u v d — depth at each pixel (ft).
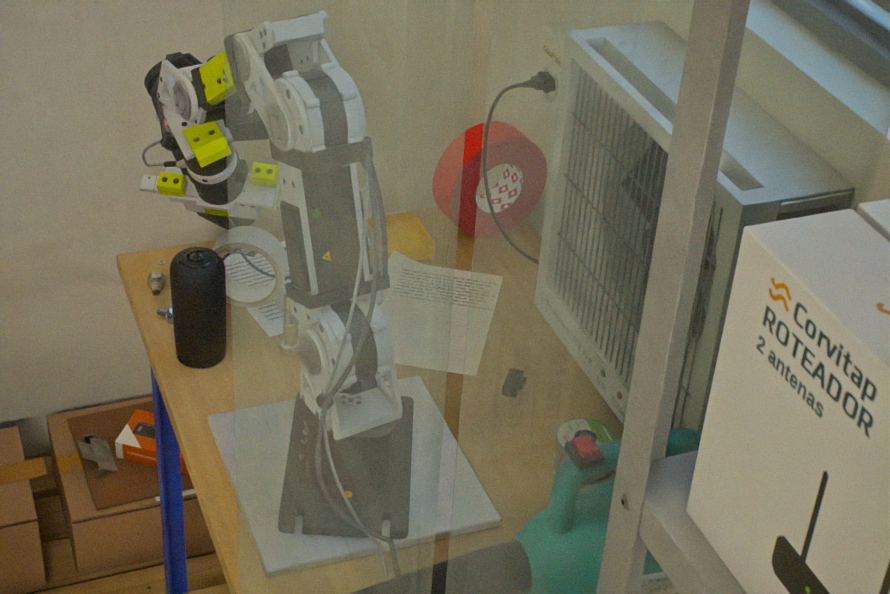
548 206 5.326
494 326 5.719
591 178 5.210
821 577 2.244
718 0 2.143
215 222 5.843
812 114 4.331
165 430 6.503
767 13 4.681
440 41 7.180
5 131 7.143
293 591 4.510
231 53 4.533
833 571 2.209
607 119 5.017
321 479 4.466
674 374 2.643
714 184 2.422
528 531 4.330
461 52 6.937
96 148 7.369
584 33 4.956
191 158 5.225
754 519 2.408
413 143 7.811
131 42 7.121
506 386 5.337
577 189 5.114
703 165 2.267
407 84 7.750
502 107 6.569
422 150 7.691
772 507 2.348
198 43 7.251
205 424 5.142
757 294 2.288
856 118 4.134
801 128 4.396
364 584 4.550
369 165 4.391
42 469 7.418
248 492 4.814
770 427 2.314
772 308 2.253
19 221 7.440
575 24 5.734
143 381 8.276
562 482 4.174
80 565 7.455
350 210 4.579
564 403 5.345
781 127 4.462
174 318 5.313
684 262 2.368
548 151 6.170
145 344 5.567
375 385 4.682
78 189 7.460
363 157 4.414
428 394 5.289
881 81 4.289
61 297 7.778
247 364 5.437
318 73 4.409
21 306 7.720
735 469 2.441
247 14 7.259
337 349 4.554
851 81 4.300
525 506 4.881
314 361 4.620
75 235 7.601
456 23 6.938
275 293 5.675
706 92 2.216
